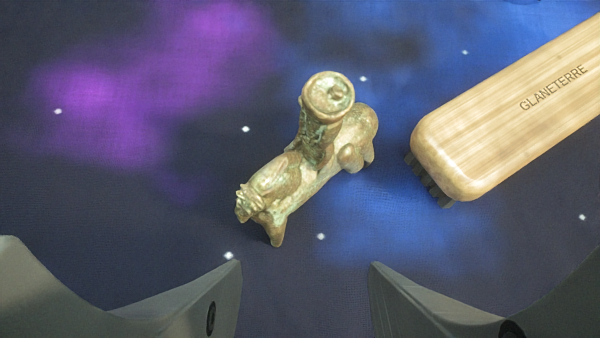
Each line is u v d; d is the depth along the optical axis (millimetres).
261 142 240
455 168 199
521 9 292
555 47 230
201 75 252
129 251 212
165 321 80
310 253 219
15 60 246
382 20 279
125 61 252
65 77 244
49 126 233
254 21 270
